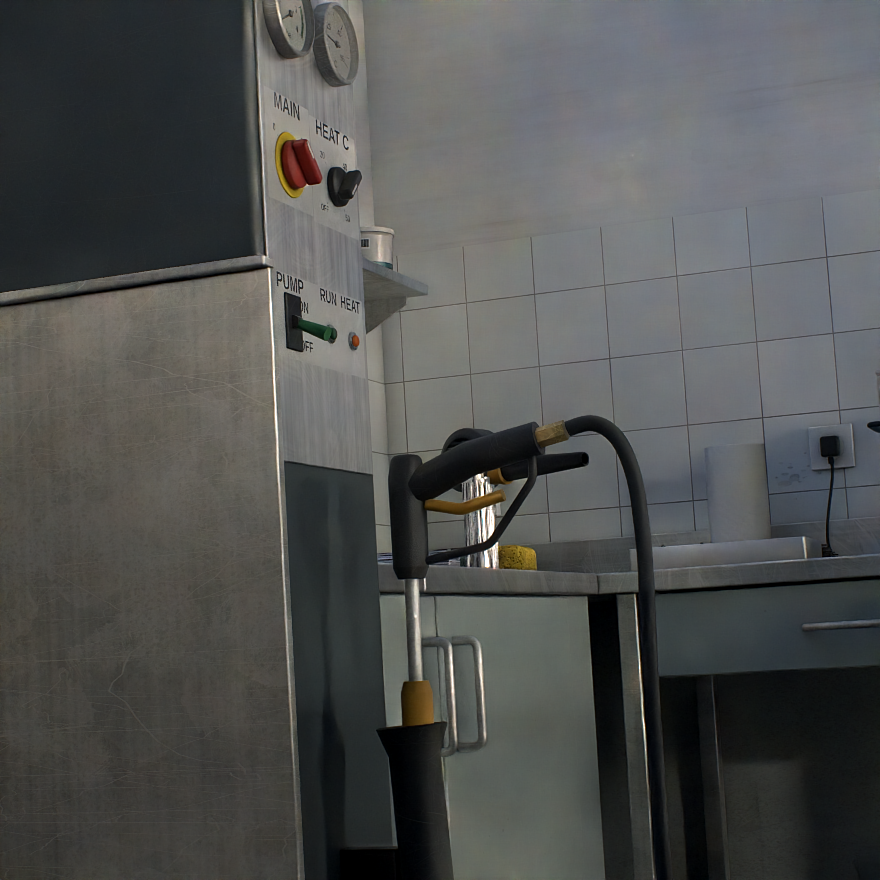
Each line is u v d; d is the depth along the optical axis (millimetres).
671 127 3748
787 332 3621
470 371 3859
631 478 1575
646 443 3708
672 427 3691
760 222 3658
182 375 1596
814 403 3591
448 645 2355
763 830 3566
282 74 1674
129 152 1658
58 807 1607
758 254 3655
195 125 1635
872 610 2973
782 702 3572
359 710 1709
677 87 3750
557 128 3838
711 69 3727
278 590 1546
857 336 3570
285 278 1640
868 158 3596
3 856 1624
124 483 1609
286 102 1676
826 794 3527
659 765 1550
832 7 3645
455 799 2427
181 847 1560
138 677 1588
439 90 3944
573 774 2896
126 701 1591
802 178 3640
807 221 3624
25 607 1636
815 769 3539
